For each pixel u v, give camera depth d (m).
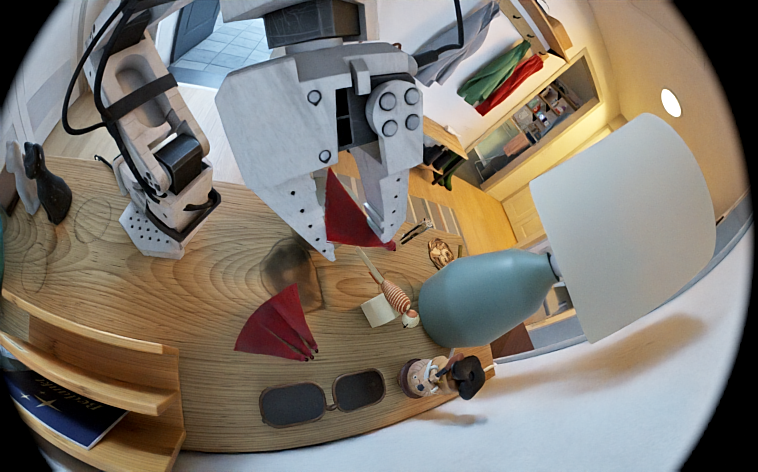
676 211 0.067
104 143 0.706
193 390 0.157
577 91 2.347
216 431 0.148
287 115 0.061
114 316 0.136
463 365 0.200
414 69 0.081
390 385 0.272
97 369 0.096
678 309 0.120
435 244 0.449
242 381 0.190
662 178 0.076
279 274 0.265
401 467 0.132
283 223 0.298
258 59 1.769
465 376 0.195
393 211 0.125
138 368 0.128
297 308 0.244
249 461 0.138
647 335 0.148
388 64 0.068
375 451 0.172
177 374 0.151
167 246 0.190
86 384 0.054
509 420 0.166
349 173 1.662
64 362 0.064
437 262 0.428
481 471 0.096
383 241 0.139
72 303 0.103
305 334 0.238
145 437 0.082
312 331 0.256
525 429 0.132
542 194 0.185
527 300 0.233
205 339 0.188
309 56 0.057
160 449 0.076
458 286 0.289
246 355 0.205
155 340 0.156
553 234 0.162
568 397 0.150
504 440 0.129
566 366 0.253
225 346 0.197
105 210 0.162
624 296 0.112
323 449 0.184
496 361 0.520
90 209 0.147
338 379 0.224
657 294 0.090
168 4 0.052
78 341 0.091
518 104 1.746
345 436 0.212
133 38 0.060
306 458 0.159
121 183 0.149
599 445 0.054
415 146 0.087
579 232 0.142
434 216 2.001
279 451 0.172
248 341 0.201
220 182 0.270
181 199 0.135
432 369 0.227
